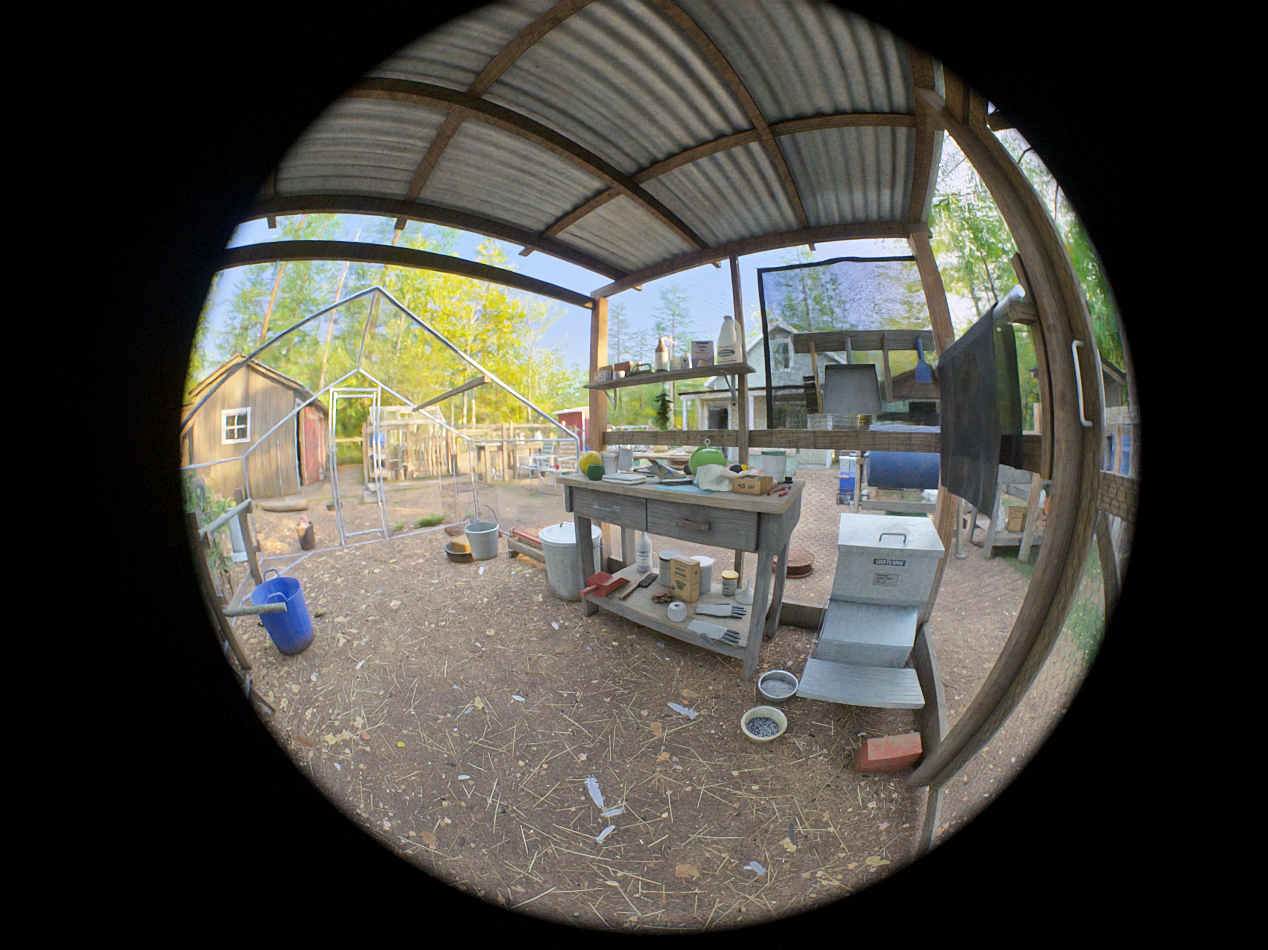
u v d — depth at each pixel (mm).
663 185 1003
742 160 799
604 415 1985
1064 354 136
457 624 1202
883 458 2059
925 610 876
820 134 542
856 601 938
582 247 1522
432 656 898
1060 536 156
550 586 1703
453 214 841
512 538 2282
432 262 919
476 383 1472
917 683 540
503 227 1077
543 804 367
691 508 1043
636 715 806
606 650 1200
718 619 1167
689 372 1353
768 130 531
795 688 826
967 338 470
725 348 1266
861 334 1018
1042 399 224
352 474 6114
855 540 907
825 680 719
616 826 330
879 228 892
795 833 239
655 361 1466
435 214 768
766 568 915
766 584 937
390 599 1219
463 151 532
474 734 567
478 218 952
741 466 1240
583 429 14835
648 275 1670
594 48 234
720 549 2495
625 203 1117
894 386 1052
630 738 692
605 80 382
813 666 824
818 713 704
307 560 1174
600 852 228
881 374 1076
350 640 721
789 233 1163
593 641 1263
